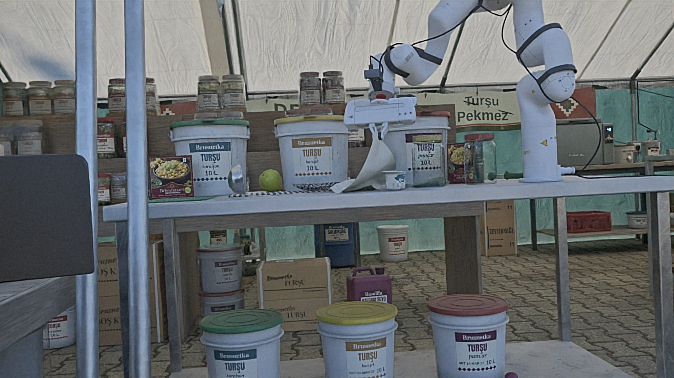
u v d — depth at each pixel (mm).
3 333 1284
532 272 4834
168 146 3671
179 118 3673
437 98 6165
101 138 3463
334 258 5498
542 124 1747
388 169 1803
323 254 5186
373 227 6240
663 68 6346
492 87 6293
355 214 3335
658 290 1716
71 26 4998
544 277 4600
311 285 3389
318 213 3316
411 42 5616
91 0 1310
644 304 3622
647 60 6119
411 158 2017
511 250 5823
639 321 3247
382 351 1880
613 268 4837
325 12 5120
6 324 1300
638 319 3296
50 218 483
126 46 1299
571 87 1690
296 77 5917
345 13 5165
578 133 5578
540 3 1738
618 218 6485
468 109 6221
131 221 1241
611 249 5847
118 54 5372
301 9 5098
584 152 5587
